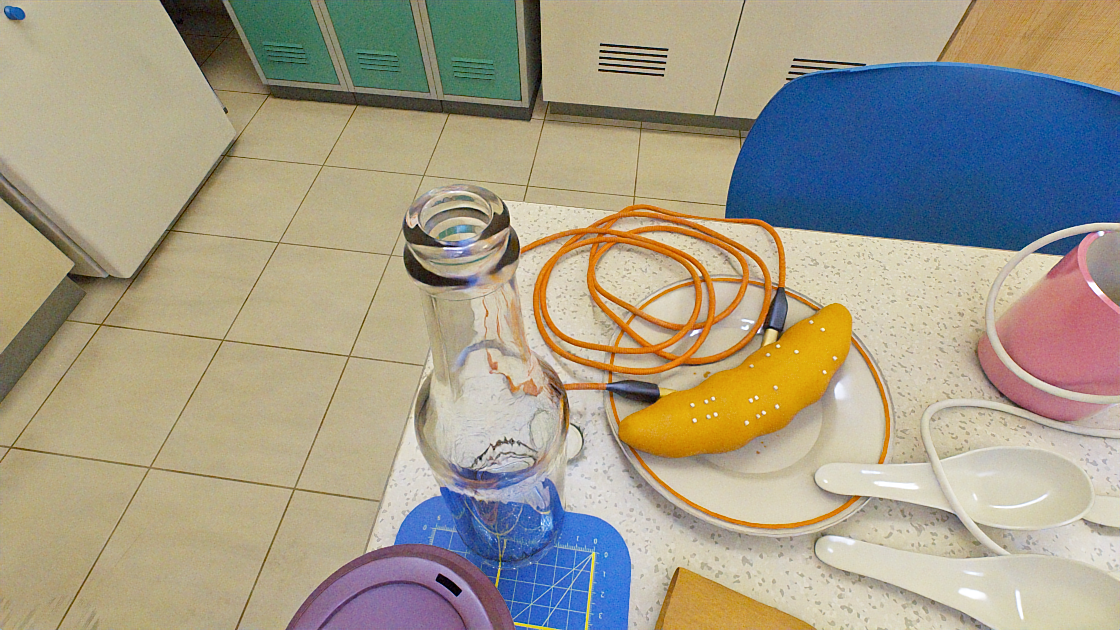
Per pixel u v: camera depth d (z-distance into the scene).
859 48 1.379
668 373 0.368
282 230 1.461
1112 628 0.267
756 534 0.298
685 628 0.270
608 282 0.417
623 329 0.369
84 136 1.163
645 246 0.425
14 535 1.030
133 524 1.041
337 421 1.157
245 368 1.228
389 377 1.216
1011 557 0.295
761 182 0.581
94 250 1.230
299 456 1.115
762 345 0.371
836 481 0.310
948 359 0.380
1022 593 0.294
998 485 0.321
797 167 0.569
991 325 0.353
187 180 1.451
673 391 0.348
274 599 0.970
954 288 0.414
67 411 1.170
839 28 1.347
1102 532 0.316
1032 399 0.347
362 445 1.128
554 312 0.402
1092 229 0.314
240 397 1.188
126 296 1.339
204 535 1.030
